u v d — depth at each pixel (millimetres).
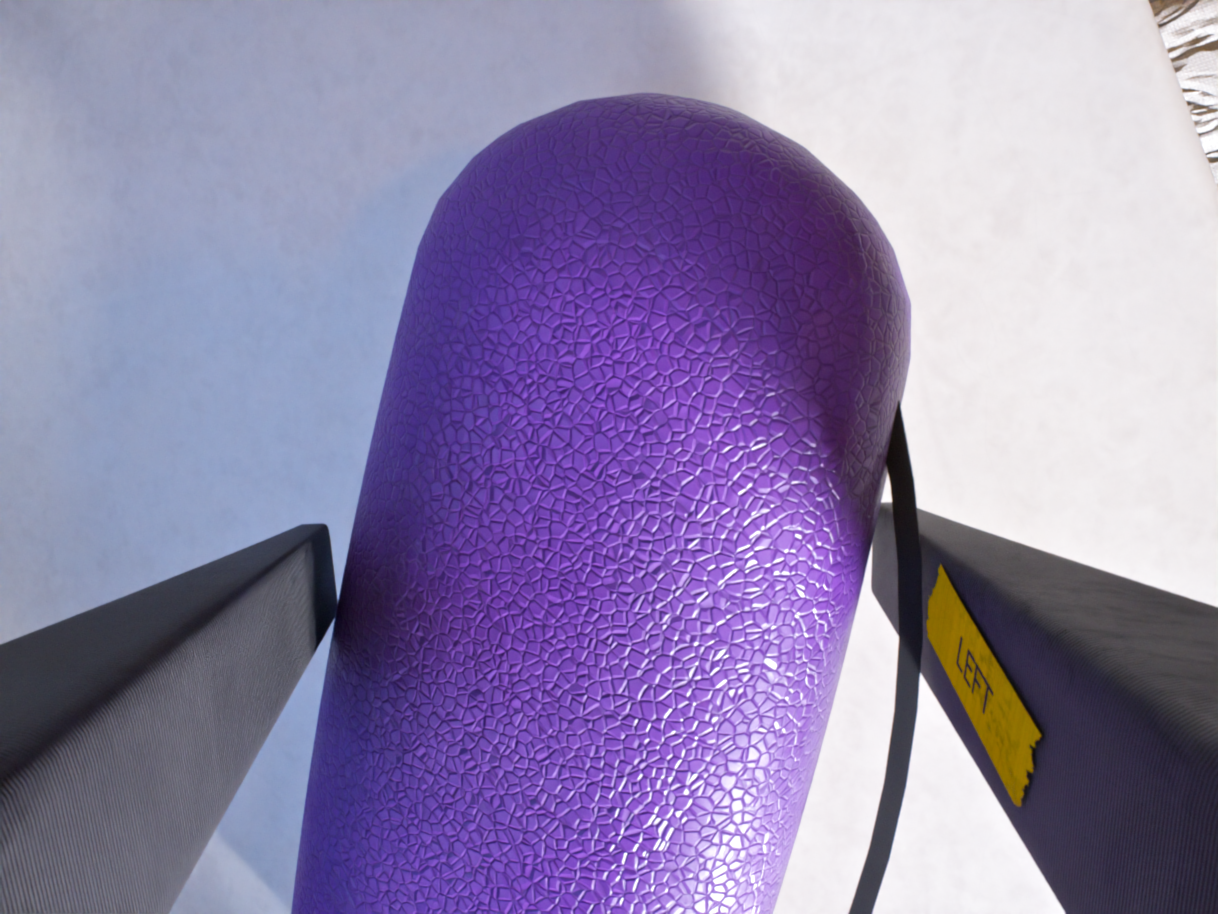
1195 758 55
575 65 129
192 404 153
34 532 166
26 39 153
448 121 135
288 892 162
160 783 74
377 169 139
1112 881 64
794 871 136
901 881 132
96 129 151
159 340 153
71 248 156
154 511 158
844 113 121
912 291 121
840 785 133
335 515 149
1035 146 115
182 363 153
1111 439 117
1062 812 71
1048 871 74
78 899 62
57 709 64
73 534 164
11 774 57
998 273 118
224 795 86
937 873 131
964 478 123
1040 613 77
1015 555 93
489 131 134
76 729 64
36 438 163
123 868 68
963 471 123
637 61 127
